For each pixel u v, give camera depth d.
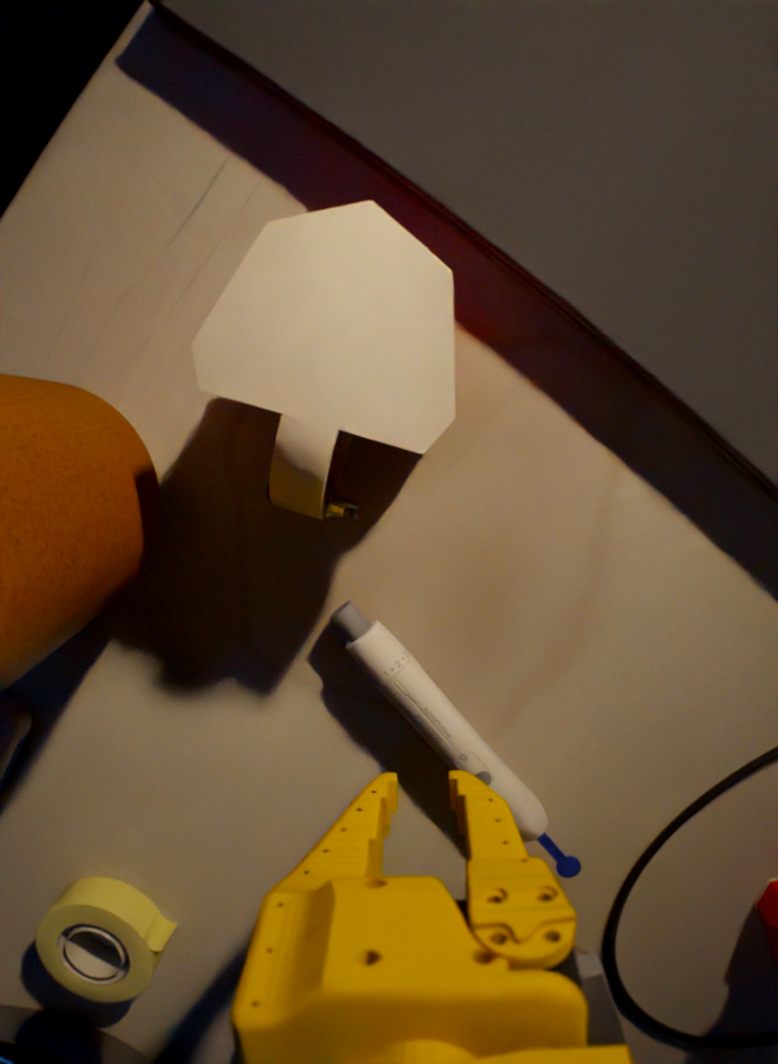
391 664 0.242
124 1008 0.304
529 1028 0.108
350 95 0.208
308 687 0.264
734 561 0.243
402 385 0.182
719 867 0.266
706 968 0.276
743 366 0.213
